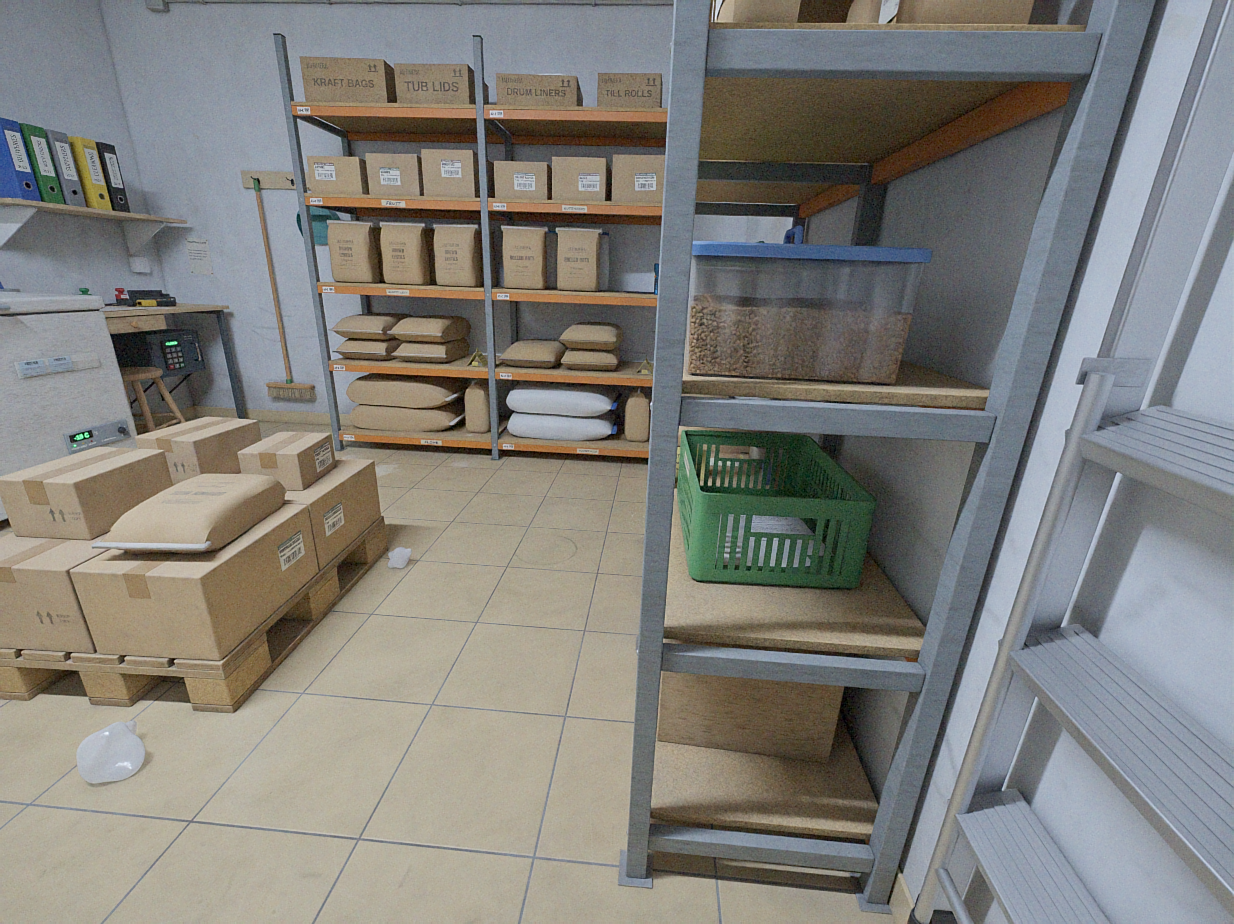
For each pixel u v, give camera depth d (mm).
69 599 1167
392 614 1628
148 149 3099
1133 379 461
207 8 2846
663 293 611
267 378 3503
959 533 697
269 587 1359
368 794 1067
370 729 1218
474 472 2813
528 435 3012
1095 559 540
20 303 2034
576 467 2943
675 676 1013
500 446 2987
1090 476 495
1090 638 523
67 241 2789
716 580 926
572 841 993
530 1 2707
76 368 2245
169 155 3100
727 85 686
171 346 3102
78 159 2585
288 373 3426
